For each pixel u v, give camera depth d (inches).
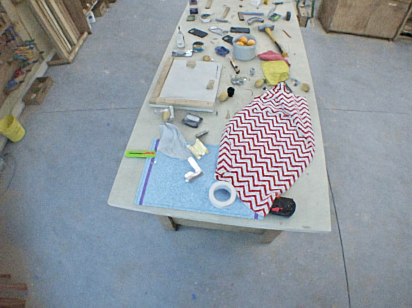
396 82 104.81
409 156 81.16
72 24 127.72
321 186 41.68
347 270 61.86
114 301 60.88
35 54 103.36
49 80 111.46
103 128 95.22
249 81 57.11
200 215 40.16
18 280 63.05
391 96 99.31
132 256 68.12
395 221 68.13
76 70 118.39
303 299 58.90
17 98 101.71
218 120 50.91
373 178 77.39
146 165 45.66
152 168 45.25
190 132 49.54
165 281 63.99
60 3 115.19
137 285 63.45
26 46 96.79
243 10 77.83
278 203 38.31
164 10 148.80
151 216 74.88
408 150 82.69
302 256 65.59
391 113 93.52
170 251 68.73
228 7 77.61
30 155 89.87
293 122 49.63
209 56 60.77
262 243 68.67
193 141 48.31
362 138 86.95
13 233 71.83
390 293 56.22
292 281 61.96
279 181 42.57
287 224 38.43
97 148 90.00
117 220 74.41
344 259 63.77
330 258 64.40
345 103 97.25
